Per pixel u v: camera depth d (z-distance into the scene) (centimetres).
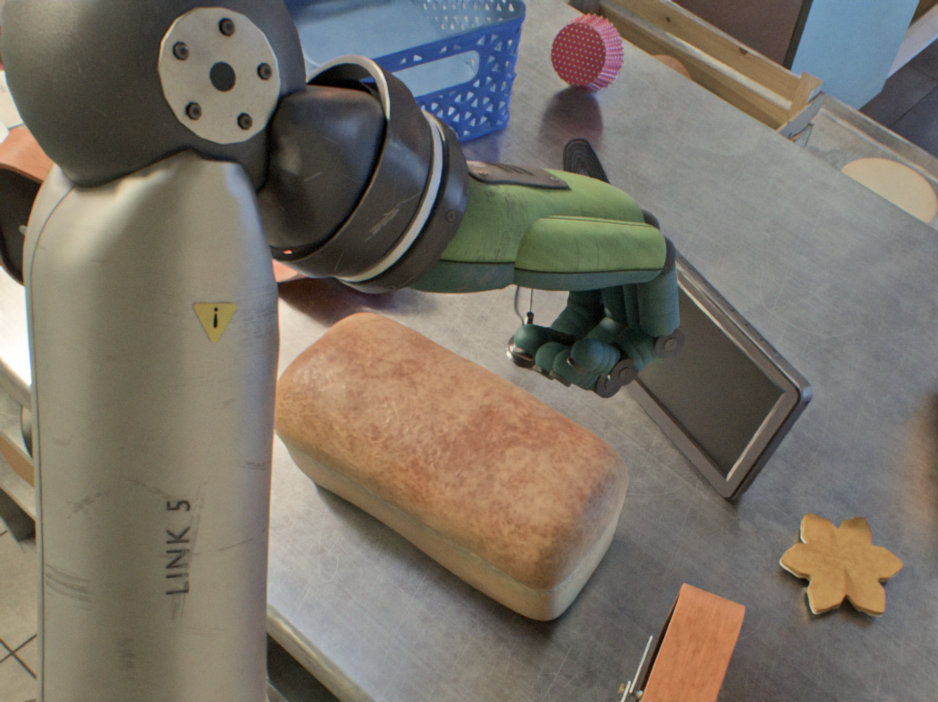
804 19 194.3
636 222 37.1
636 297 39.8
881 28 229.6
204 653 29.8
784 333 86.9
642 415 80.4
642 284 37.5
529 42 104.4
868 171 122.2
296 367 64.3
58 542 28.2
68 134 24.6
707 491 77.2
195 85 24.4
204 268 26.0
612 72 98.5
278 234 29.6
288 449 68.4
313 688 95.0
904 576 75.2
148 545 27.9
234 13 24.5
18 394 76.4
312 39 99.5
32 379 27.6
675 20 126.7
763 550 75.0
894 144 129.1
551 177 35.6
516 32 90.6
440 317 83.3
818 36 203.3
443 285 33.1
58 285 25.7
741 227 93.3
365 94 28.8
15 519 157.0
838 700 69.3
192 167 24.9
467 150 94.5
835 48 214.8
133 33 23.4
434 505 61.9
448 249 32.0
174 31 23.7
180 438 27.3
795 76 121.4
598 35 95.1
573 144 96.1
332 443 63.4
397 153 29.0
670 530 75.0
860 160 123.1
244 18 24.7
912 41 269.8
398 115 29.1
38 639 30.2
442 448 61.9
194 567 28.7
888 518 77.8
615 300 41.8
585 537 61.6
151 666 29.1
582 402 80.3
